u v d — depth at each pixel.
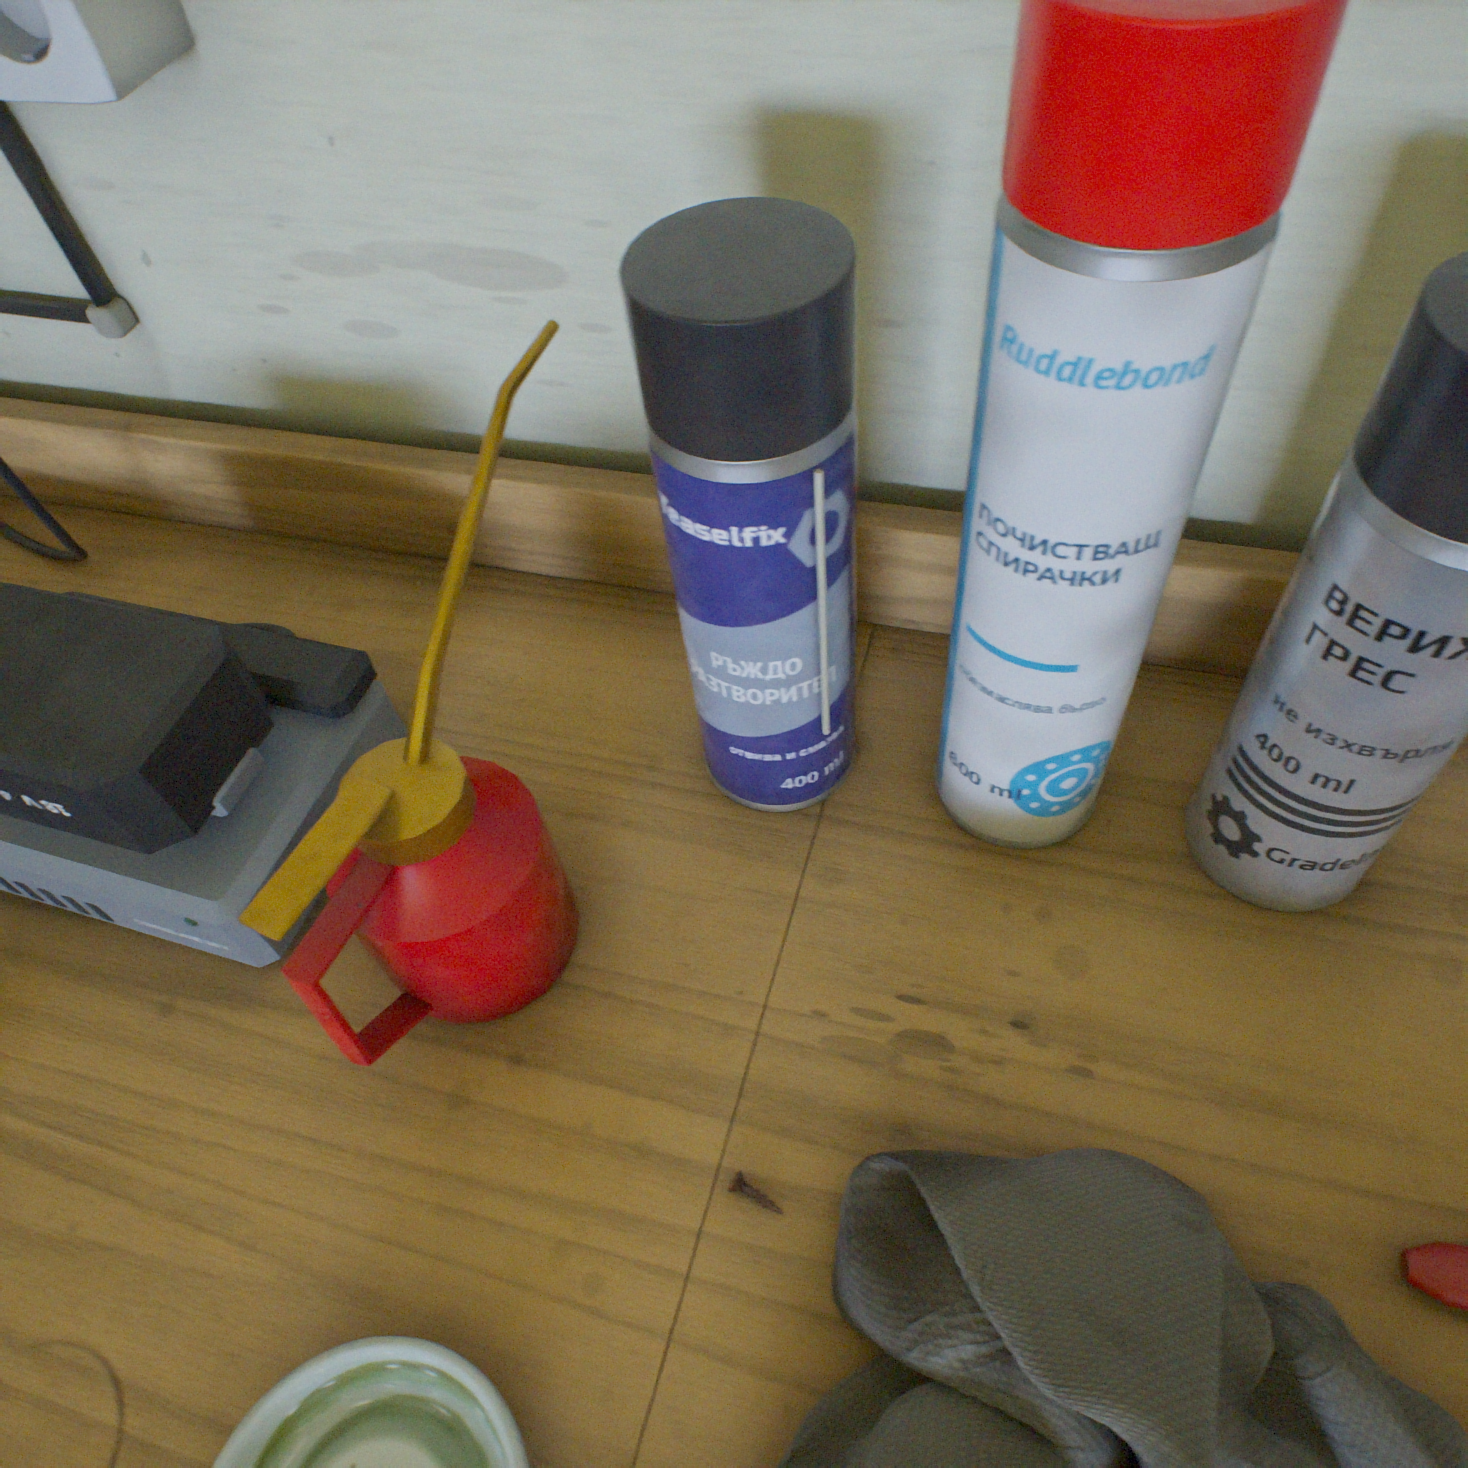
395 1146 0.384
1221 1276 0.295
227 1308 0.357
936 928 0.416
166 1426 0.338
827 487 0.328
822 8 0.345
